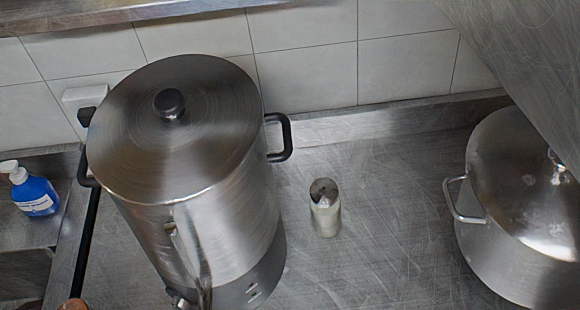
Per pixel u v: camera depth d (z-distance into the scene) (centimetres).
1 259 107.4
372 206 105.6
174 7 63.4
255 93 73.6
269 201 80.0
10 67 95.8
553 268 68.7
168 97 69.0
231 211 69.9
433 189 107.0
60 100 102.9
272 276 90.4
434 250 98.1
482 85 111.1
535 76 21.8
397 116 112.4
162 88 74.0
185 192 63.3
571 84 19.0
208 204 66.0
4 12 64.3
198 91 72.9
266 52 98.9
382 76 106.4
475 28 28.0
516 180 72.2
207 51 97.4
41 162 112.4
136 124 69.7
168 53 96.9
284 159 73.4
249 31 94.9
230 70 76.9
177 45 95.7
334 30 96.6
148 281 98.9
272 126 111.0
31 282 114.4
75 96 98.9
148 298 96.6
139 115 70.8
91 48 94.4
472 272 94.6
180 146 66.6
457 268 95.4
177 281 80.6
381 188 108.2
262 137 72.8
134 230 73.2
